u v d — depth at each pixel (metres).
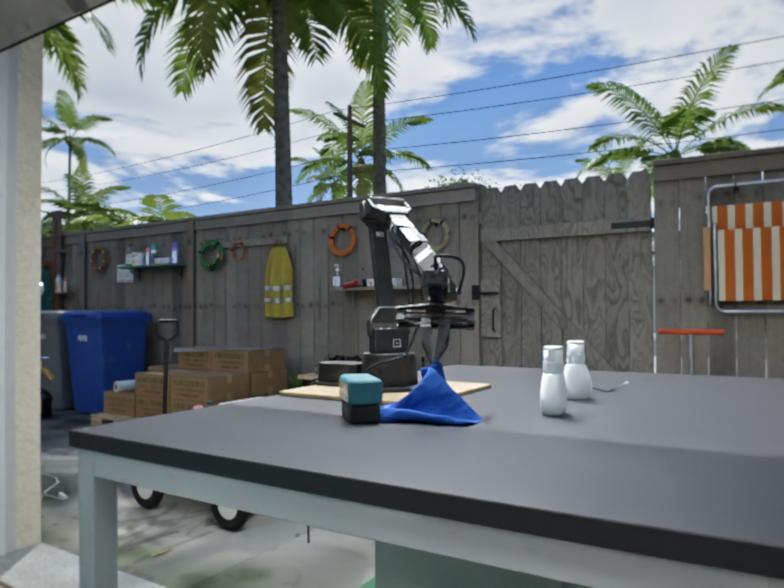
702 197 3.627
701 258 3.626
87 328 5.616
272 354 4.924
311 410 1.210
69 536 2.614
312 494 0.759
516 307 4.249
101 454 0.982
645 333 3.812
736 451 0.831
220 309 5.696
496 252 4.293
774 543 0.502
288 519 0.778
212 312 5.749
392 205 1.498
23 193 2.509
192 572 2.254
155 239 6.189
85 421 5.404
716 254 3.513
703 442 0.890
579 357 1.333
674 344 3.697
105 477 0.976
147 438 0.945
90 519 0.996
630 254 3.865
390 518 0.700
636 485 0.676
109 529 1.014
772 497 0.625
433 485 0.684
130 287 6.388
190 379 4.453
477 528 0.645
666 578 0.549
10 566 2.295
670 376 1.774
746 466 0.751
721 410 1.170
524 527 0.608
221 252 5.639
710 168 3.588
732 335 3.537
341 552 2.444
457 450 0.856
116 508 1.026
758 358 3.465
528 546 0.616
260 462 0.793
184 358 5.097
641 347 3.823
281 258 5.254
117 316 5.667
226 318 5.654
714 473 0.721
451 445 0.888
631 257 3.861
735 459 0.787
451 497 0.650
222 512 2.703
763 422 1.041
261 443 0.908
